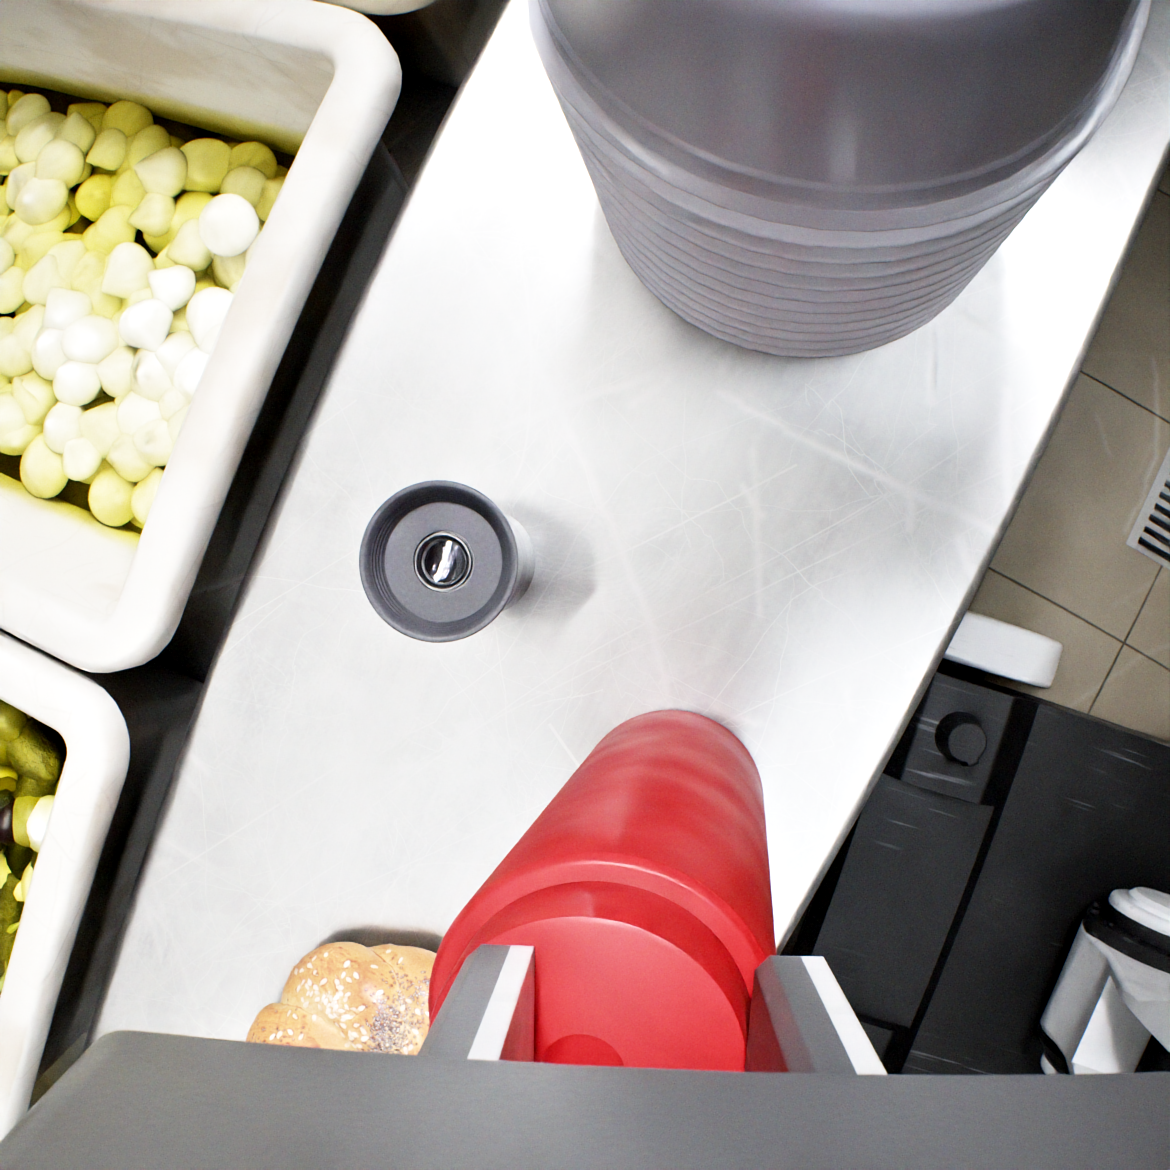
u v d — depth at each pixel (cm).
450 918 33.9
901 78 12.1
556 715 31.8
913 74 11.9
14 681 30.9
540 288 29.1
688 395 29.0
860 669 29.7
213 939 35.9
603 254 28.5
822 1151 6.7
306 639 32.9
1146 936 83.5
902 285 21.1
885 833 99.7
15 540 33.7
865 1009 103.8
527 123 28.0
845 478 28.6
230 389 27.6
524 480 30.5
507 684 31.9
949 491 28.1
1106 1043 81.2
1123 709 109.6
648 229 22.0
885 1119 7.0
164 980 36.8
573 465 30.1
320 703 33.3
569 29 15.6
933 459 28.0
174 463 28.4
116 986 37.3
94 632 30.0
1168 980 79.2
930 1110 7.1
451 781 32.9
